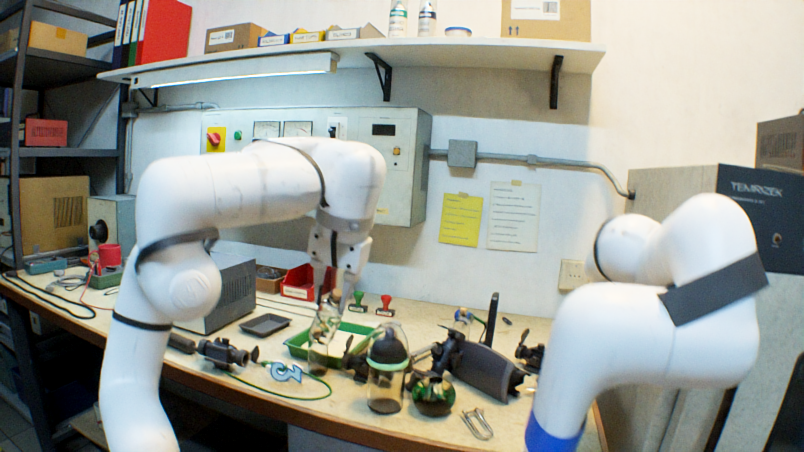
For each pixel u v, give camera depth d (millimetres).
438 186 1249
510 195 1187
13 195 1139
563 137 1124
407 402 704
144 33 1248
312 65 1085
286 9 1333
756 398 498
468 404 705
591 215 1125
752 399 501
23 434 1352
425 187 1226
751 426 502
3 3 2021
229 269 954
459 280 1262
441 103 1217
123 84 1561
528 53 960
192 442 1225
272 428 1561
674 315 262
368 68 1271
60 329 1403
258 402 676
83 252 1470
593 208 1121
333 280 1252
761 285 251
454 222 1244
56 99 1809
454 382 785
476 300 1253
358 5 1256
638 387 719
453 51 1017
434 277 1284
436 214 1260
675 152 1030
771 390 489
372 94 1277
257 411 680
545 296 1189
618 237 415
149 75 1275
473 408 691
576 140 1114
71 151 1366
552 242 1167
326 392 717
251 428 1364
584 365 281
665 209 715
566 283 1138
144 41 1256
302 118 1168
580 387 285
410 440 596
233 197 389
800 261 462
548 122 1132
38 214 1298
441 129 1226
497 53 994
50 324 1410
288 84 1360
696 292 261
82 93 1723
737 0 903
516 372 714
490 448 576
